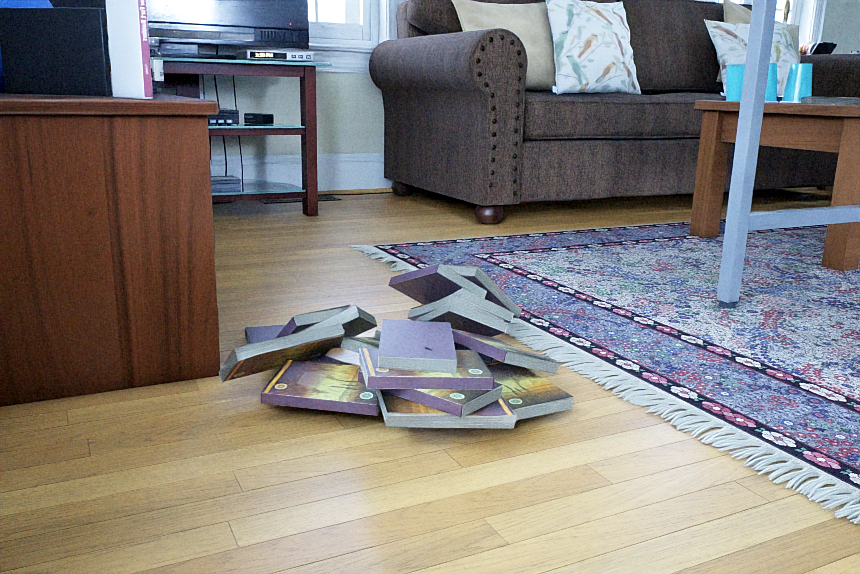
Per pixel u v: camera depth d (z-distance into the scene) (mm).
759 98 1621
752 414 1168
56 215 1115
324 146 3374
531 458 1023
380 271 2031
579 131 2796
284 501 904
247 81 3162
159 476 955
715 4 3765
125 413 1132
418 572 778
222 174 3189
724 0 3688
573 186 2854
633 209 3195
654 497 932
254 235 2469
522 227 2722
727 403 1207
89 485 930
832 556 821
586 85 3062
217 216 2800
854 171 2072
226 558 793
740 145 1656
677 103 2984
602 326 1586
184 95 2908
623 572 786
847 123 2077
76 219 1128
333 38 3363
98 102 1094
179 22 2568
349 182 3448
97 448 1023
